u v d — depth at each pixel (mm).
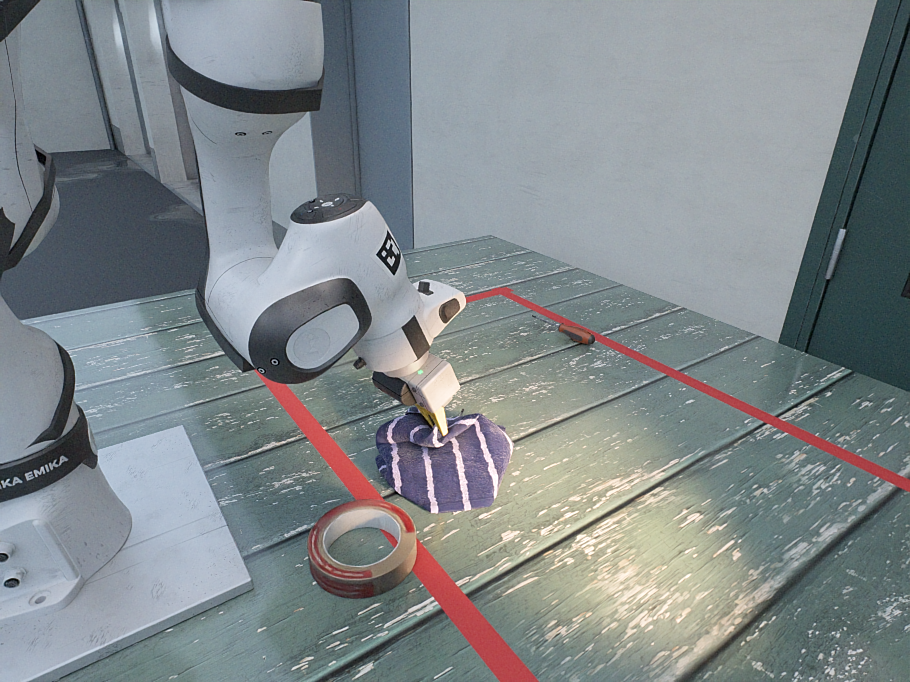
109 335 1056
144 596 526
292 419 816
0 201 442
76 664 474
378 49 2736
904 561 594
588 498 674
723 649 502
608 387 908
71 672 476
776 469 727
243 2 368
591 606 540
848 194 1064
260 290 489
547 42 1564
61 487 517
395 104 2731
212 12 369
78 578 531
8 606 504
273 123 437
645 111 1371
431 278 1357
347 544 606
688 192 1331
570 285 1325
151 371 936
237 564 561
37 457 491
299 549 599
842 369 971
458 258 1499
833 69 1039
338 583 537
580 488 690
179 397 865
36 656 472
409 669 482
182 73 399
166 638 505
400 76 2639
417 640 506
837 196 1078
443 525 632
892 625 525
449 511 649
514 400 869
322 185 3110
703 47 1221
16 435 477
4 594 510
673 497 678
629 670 483
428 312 587
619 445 769
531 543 610
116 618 505
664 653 498
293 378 502
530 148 1715
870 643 509
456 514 648
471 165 1966
